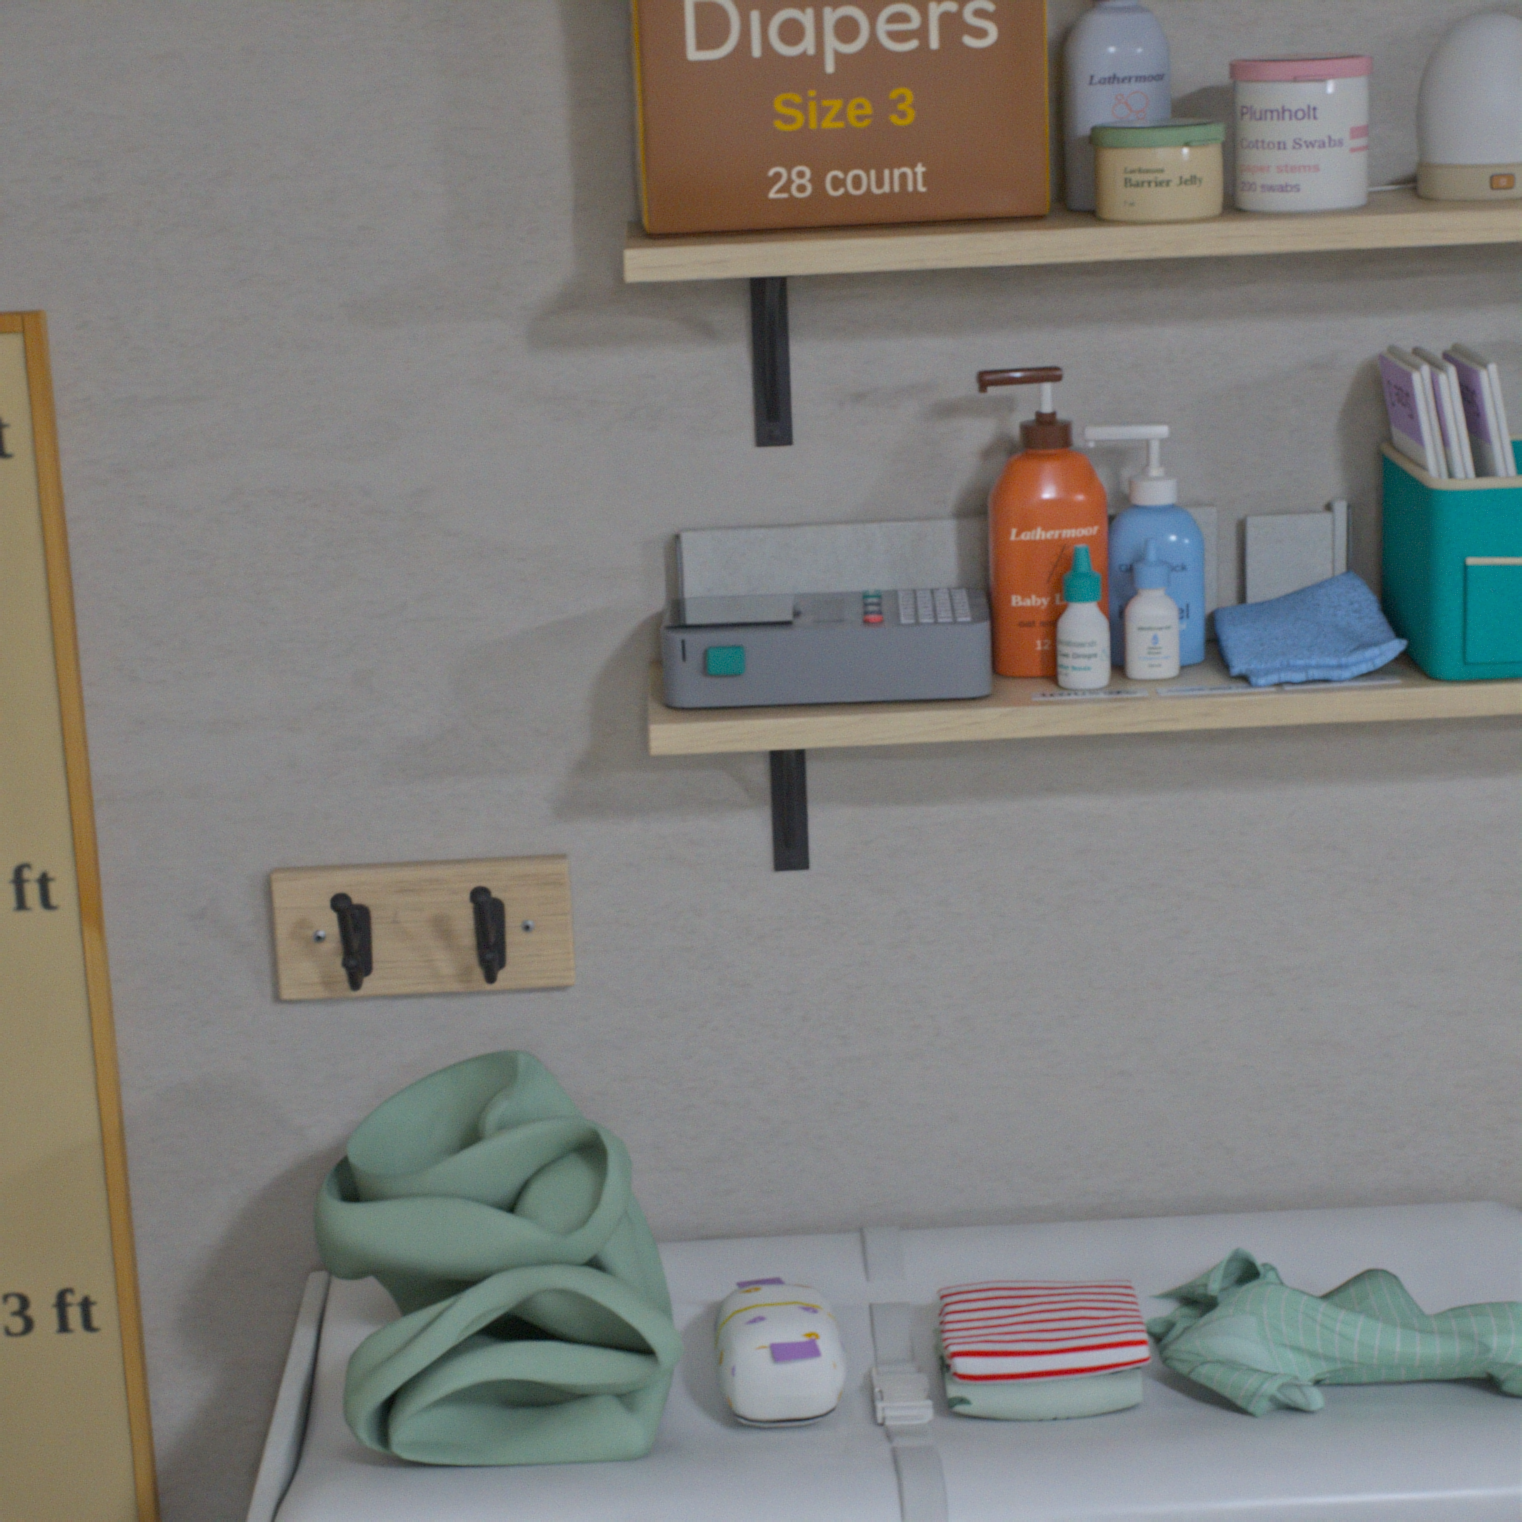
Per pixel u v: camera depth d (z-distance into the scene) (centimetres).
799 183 200.7
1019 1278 214.1
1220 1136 230.9
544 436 217.1
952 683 205.8
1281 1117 230.7
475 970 224.3
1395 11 212.1
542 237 213.9
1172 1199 232.0
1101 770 224.0
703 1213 231.1
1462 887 226.9
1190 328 216.7
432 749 222.2
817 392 217.0
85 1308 229.6
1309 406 218.3
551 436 217.2
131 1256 228.5
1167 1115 230.4
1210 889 226.4
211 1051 227.0
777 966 226.8
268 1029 226.8
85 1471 232.7
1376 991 228.6
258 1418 233.9
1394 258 216.0
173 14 209.7
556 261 214.3
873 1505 183.9
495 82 211.4
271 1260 231.0
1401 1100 230.7
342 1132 228.8
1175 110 213.2
